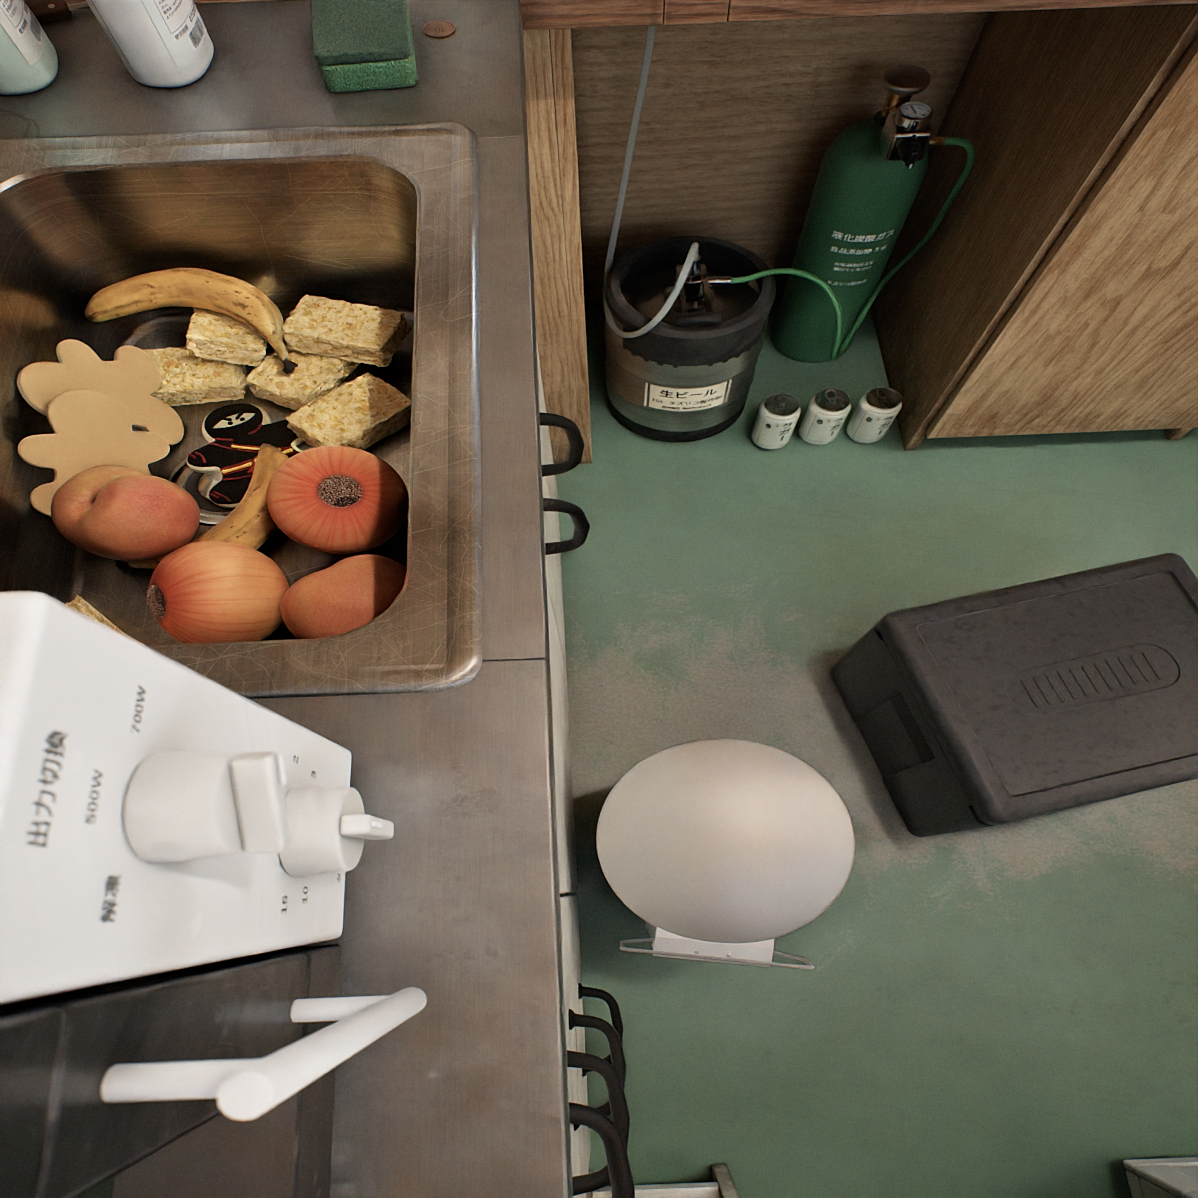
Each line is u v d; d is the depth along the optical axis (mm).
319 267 723
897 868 1273
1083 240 1031
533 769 447
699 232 1522
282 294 751
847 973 1218
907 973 1217
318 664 469
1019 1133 1137
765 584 1461
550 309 1142
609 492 1537
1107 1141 1132
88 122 647
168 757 237
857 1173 1122
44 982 190
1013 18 1094
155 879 239
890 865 1275
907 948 1230
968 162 1178
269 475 668
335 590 577
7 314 626
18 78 644
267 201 659
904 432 1556
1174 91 837
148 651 245
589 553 1489
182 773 230
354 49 627
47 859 194
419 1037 398
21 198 633
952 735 1041
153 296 694
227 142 632
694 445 1574
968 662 1081
